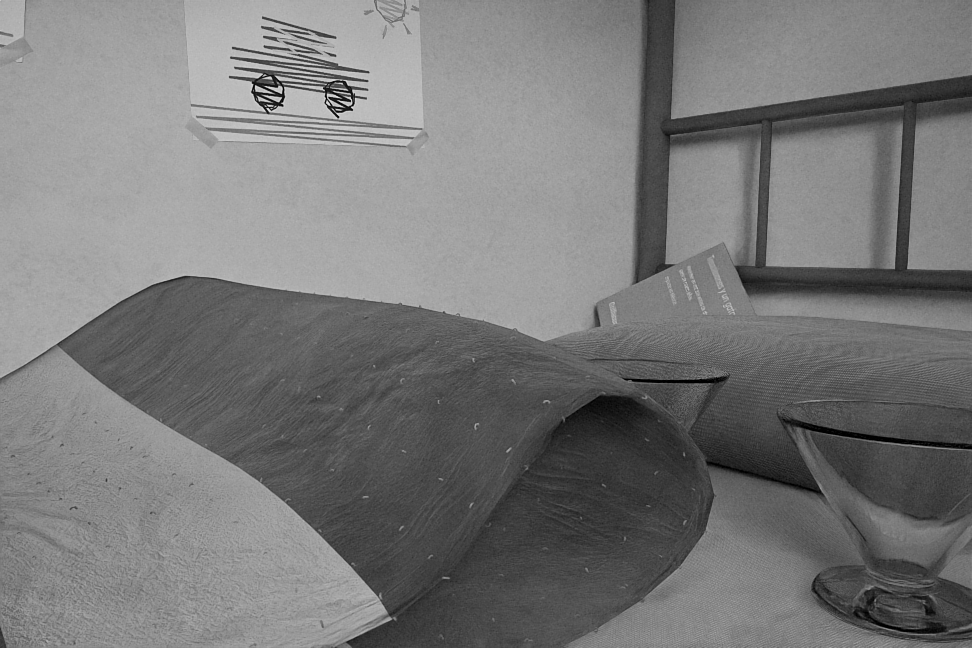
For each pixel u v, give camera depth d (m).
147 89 0.850
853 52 1.042
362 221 1.006
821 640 0.353
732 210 1.183
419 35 1.034
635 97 1.267
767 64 1.135
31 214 0.796
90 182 0.825
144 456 0.422
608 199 1.248
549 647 0.322
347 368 0.406
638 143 1.277
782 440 0.563
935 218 0.971
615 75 1.239
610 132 1.241
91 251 0.830
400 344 0.396
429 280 1.069
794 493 0.585
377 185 1.015
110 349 0.572
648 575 0.361
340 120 0.979
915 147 0.986
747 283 1.167
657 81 1.206
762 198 1.088
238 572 0.307
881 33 1.014
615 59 1.237
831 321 0.792
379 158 1.014
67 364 0.573
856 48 1.039
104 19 0.822
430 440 0.344
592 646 0.343
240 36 0.902
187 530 0.330
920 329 0.744
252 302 0.544
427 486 0.330
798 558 0.453
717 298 1.078
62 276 0.816
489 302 1.128
